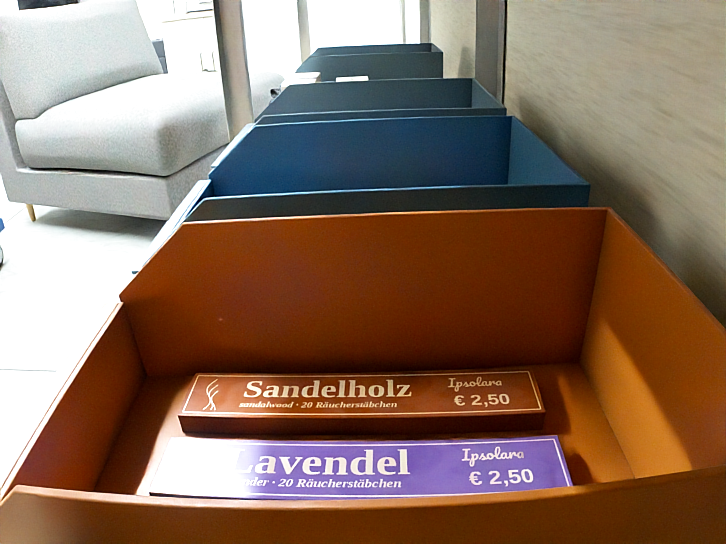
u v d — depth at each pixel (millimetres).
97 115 1698
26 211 2267
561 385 378
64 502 156
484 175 599
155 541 164
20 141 1845
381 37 2885
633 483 152
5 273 1730
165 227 487
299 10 1808
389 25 2850
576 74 542
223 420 346
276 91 1360
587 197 382
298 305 374
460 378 368
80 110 1757
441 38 1576
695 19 310
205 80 1998
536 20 659
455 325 382
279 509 154
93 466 310
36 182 1929
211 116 1793
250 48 2951
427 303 373
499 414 335
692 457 235
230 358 397
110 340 349
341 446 318
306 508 154
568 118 579
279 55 2964
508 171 597
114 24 2111
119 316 364
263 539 161
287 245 352
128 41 2178
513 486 284
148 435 351
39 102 1790
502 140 580
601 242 350
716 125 304
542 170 476
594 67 492
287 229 346
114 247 1864
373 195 382
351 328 383
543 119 669
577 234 347
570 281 364
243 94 901
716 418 217
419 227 346
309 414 344
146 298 372
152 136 1590
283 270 361
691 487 152
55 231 2032
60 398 282
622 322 321
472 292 369
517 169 559
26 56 1741
